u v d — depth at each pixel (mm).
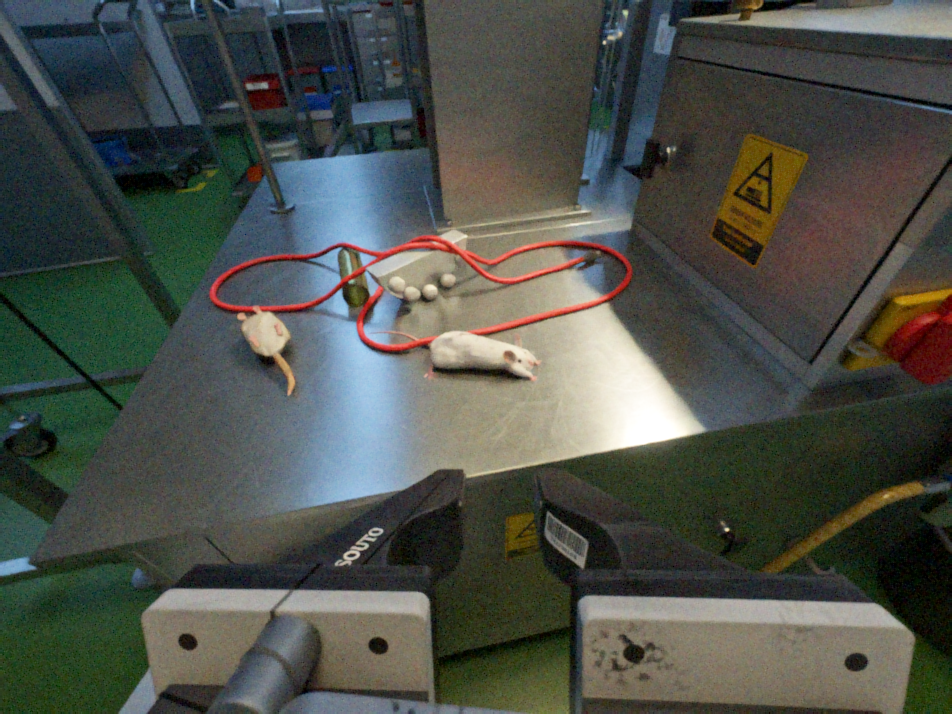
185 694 62
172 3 3721
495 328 423
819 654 56
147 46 2674
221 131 3951
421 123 2867
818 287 325
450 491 117
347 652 60
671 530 490
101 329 1618
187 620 61
